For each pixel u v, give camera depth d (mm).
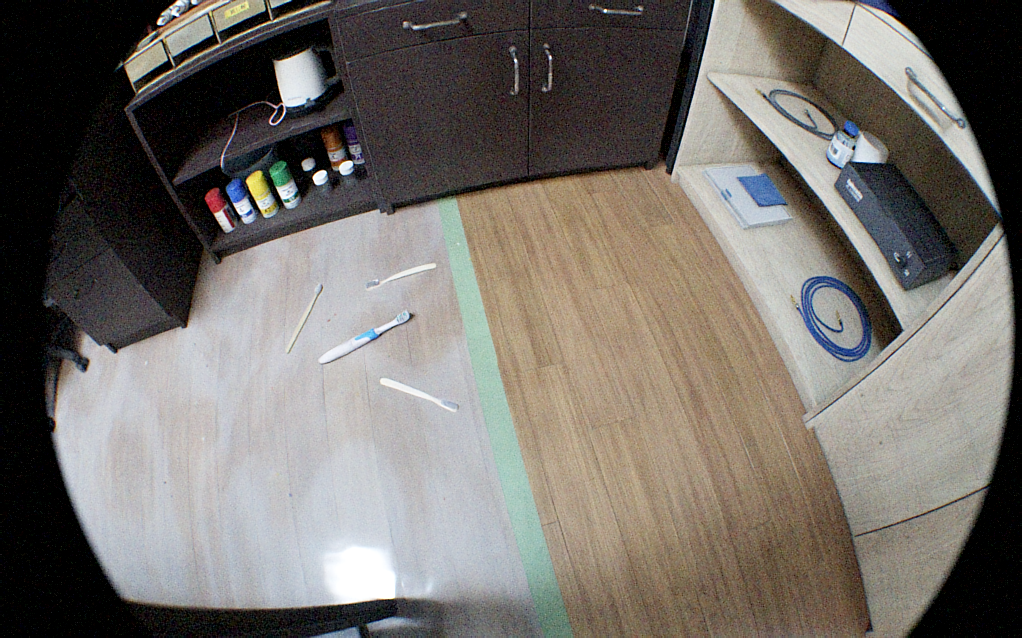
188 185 867
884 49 357
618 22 769
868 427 606
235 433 809
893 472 536
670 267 1037
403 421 842
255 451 792
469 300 983
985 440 323
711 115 995
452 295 991
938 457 426
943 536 386
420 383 883
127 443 762
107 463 722
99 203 555
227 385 866
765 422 836
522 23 737
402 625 638
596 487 780
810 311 894
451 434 831
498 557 714
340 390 871
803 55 828
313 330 943
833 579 643
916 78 324
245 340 928
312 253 1060
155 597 571
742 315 971
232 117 902
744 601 648
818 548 685
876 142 672
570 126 1007
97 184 539
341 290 999
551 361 911
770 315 902
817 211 1085
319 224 1106
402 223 1105
